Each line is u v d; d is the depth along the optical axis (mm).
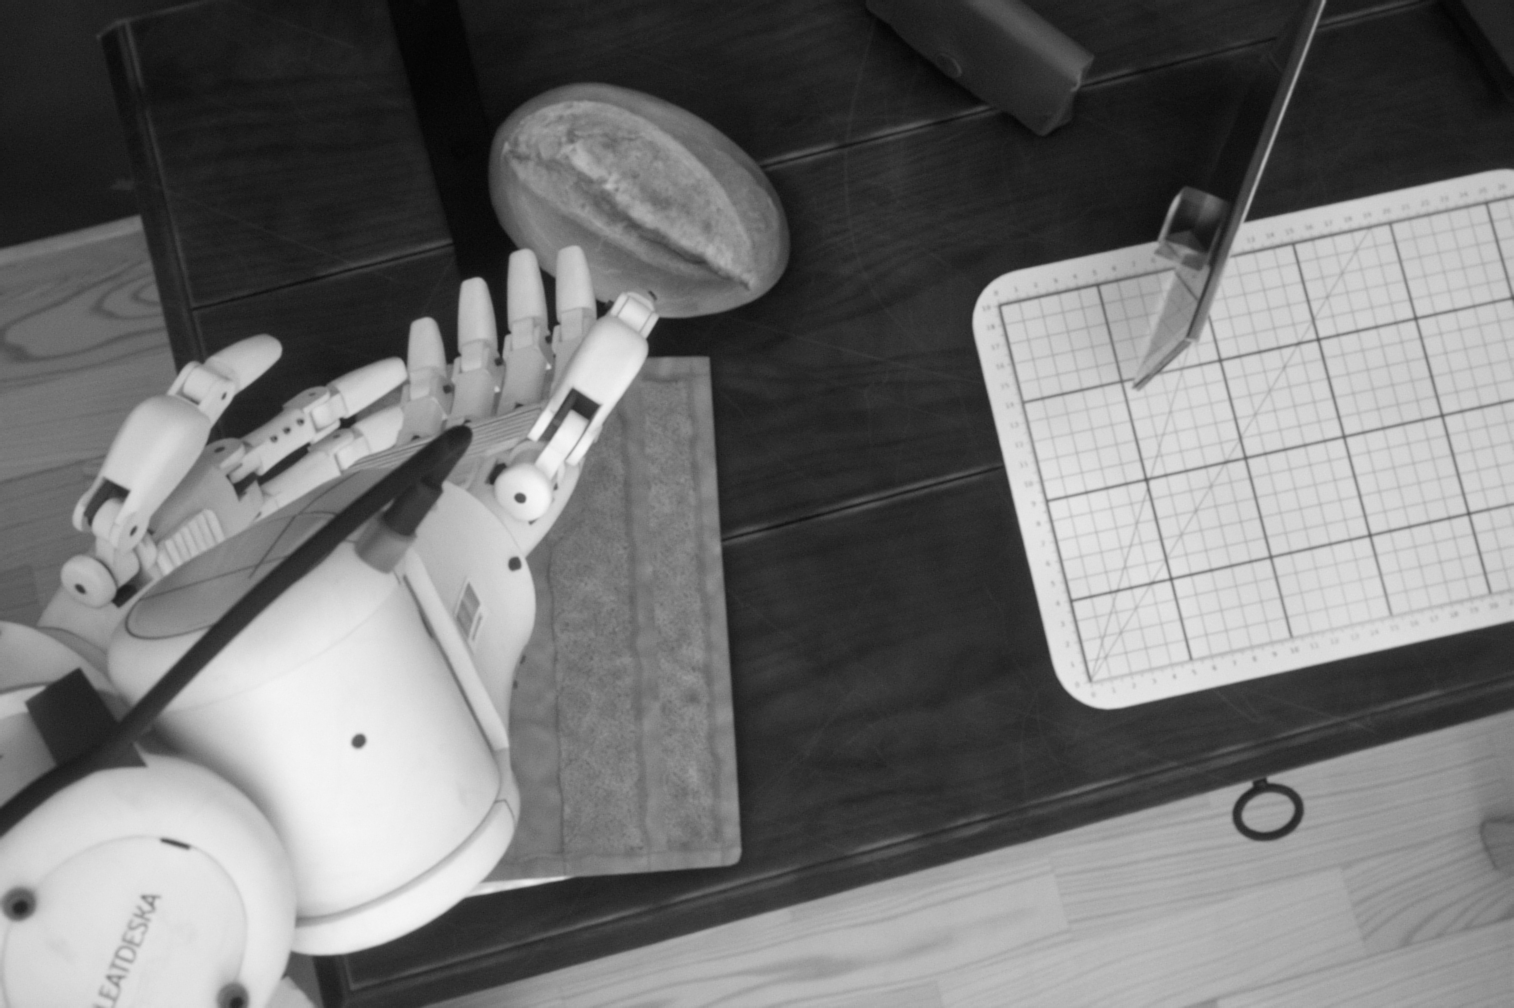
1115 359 943
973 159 959
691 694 906
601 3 966
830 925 1399
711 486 928
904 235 953
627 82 960
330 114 955
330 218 948
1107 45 968
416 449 626
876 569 929
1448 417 942
